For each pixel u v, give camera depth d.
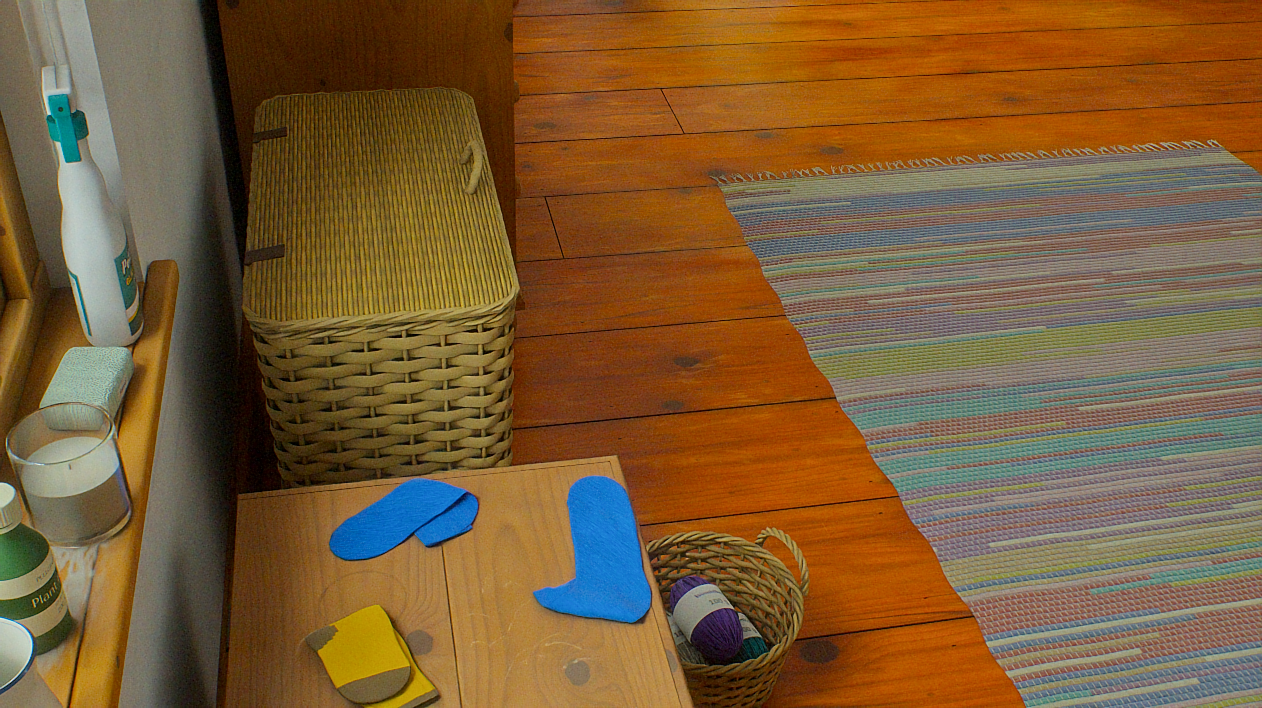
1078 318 2.698
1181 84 3.735
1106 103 3.605
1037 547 2.131
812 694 1.871
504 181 2.344
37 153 1.272
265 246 1.646
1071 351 2.598
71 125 1.141
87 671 0.948
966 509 2.201
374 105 1.991
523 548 1.381
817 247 2.893
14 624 0.832
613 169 3.170
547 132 3.321
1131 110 3.575
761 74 3.675
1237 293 2.803
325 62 2.149
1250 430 2.410
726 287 2.752
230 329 2.112
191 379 1.647
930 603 2.026
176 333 1.560
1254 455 2.350
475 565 1.358
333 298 1.556
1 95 1.232
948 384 2.491
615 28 3.914
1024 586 2.058
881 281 2.787
